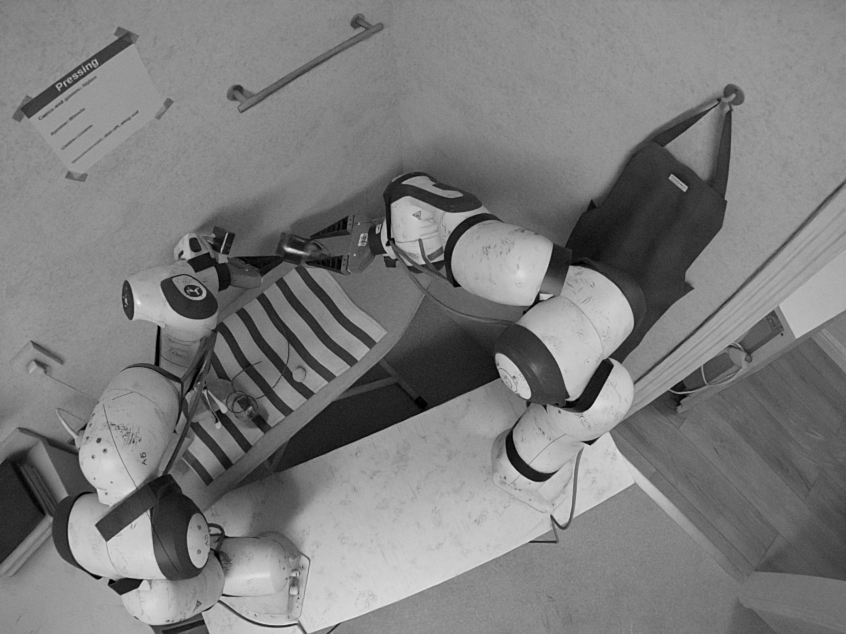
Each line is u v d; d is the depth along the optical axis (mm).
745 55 544
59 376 1077
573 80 838
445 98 1177
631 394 650
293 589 1055
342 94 1173
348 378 1203
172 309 783
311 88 1087
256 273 980
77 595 965
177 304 784
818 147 541
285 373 1209
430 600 1760
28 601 954
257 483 1211
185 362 829
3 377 926
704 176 750
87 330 1066
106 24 635
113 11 628
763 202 680
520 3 793
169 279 810
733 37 540
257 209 1253
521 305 668
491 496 1189
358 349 1229
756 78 554
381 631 1713
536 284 635
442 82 1140
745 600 1629
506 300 670
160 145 897
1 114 602
